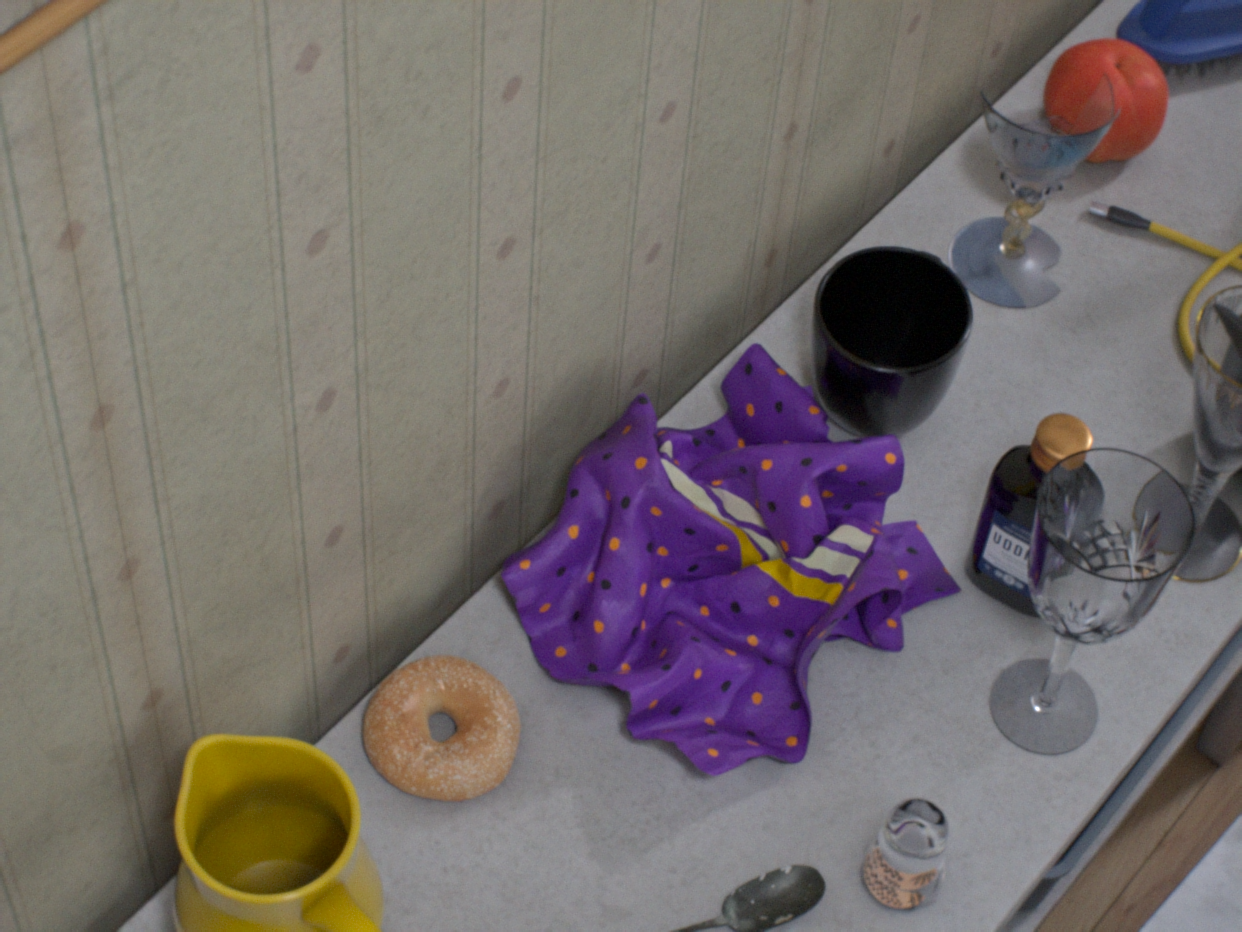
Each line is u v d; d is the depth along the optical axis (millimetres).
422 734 1295
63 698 1094
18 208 867
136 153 908
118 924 1277
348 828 1142
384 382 1181
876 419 1414
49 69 837
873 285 1452
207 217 973
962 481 1445
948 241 1561
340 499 1213
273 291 1048
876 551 1318
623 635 1338
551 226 1235
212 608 1166
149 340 989
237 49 924
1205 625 1391
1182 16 1654
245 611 1196
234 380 1063
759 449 1366
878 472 1365
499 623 1366
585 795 1303
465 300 1203
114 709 1140
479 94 1098
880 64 1478
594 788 1306
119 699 1139
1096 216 1583
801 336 1506
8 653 1033
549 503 1440
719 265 1448
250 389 1079
